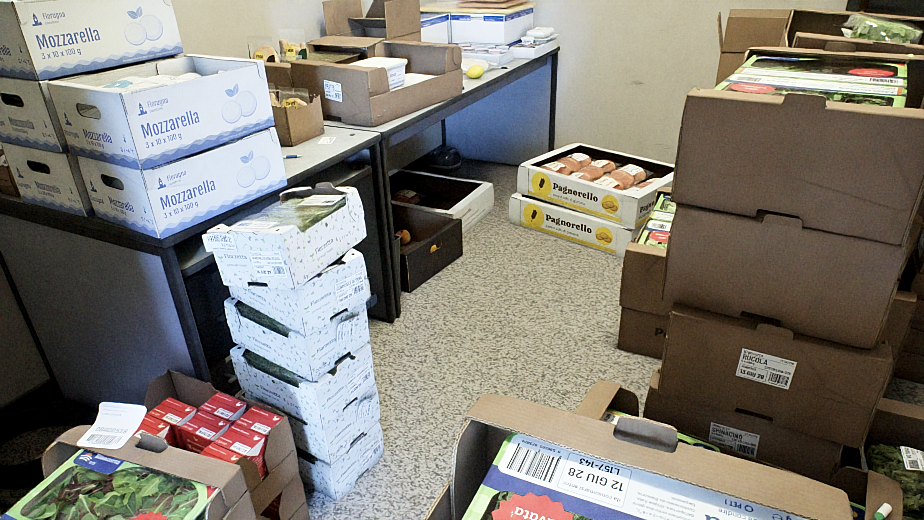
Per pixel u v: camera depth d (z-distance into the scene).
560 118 3.633
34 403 1.931
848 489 1.191
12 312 1.832
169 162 1.296
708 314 1.266
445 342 2.205
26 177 1.479
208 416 1.391
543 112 3.597
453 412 1.880
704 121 1.138
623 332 2.098
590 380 1.995
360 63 2.161
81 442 1.184
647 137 3.450
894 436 1.595
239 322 1.503
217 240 1.289
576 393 1.940
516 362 2.090
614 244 2.730
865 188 1.037
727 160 1.143
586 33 3.354
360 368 1.533
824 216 1.088
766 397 1.261
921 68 1.397
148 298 1.468
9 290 1.813
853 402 1.179
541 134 3.664
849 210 1.063
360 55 2.694
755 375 1.251
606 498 0.619
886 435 1.603
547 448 0.682
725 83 1.263
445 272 2.664
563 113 3.612
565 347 2.157
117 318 1.580
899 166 0.996
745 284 1.213
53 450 1.188
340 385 1.482
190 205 1.358
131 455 1.151
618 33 3.279
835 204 1.071
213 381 1.697
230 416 1.389
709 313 1.270
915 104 1.430
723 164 1.150
